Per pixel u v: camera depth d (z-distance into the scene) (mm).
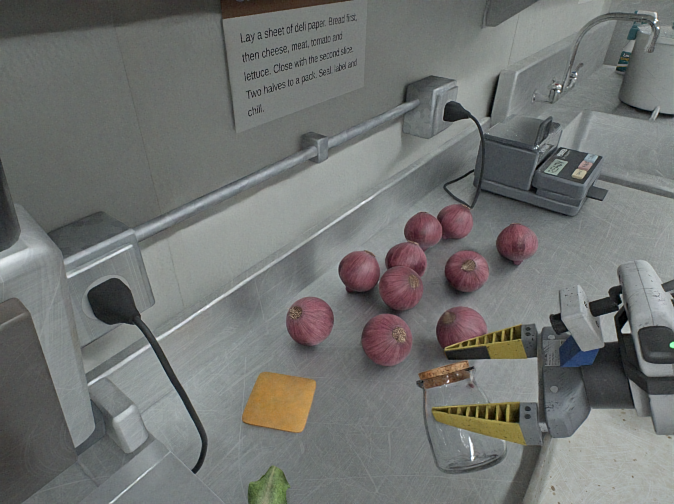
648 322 289
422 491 514
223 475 528
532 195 1045
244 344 697
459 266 768
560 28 1688
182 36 497
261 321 739
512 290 810
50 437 281
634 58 1650
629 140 1654
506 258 870
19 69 388
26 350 198
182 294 634
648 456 549
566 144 1650
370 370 657
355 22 716
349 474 530
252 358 674
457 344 451
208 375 648
